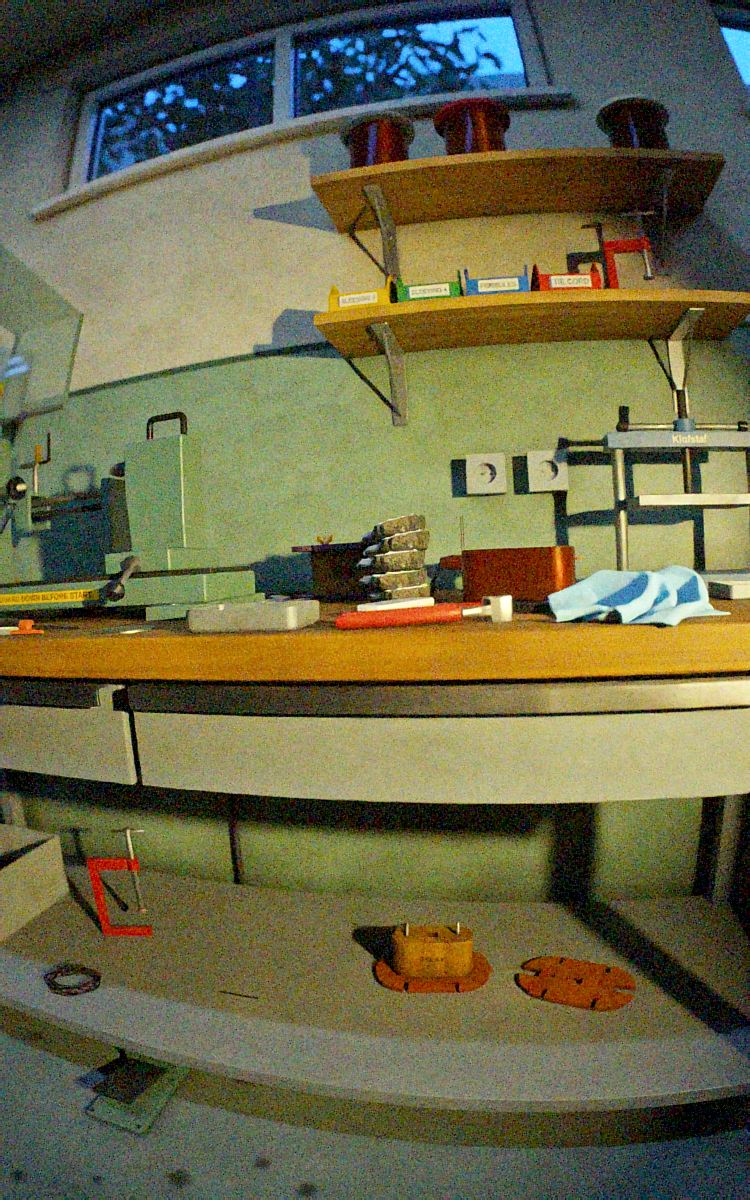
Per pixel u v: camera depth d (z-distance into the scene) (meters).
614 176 0.978
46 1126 0.755
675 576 0.621
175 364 1.355
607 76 1.071
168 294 1.344
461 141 1.004
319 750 0.658
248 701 0.641
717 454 1.132
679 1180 0.616
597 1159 0.704
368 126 1.031
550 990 0.937
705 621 0.538
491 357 1.210
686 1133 0.712
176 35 1.268
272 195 1.268
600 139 1.101
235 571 0.982
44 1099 0.822
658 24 1.013
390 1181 0.712
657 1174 0.641
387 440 1.271
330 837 1.380
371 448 1.279
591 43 1.064
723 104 1.017
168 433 1.373
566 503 1.208
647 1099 0.664
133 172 1.296
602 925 1.131
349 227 1.214
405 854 1.347
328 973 1.050
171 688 0.662
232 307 1.314
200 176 1.300
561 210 1.132
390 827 1.348
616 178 0.984
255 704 0.640
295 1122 0.848
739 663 0.520
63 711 0.727
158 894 1.341
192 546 0.956
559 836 1.271
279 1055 0.825
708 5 0.965
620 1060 0.748
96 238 1.374
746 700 0.536
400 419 1.255
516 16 1.163
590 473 1.192
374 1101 0.749
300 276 1.274
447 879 1.332
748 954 0.935
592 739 0.597
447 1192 0.682
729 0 0.989
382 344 1.185
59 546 1.466
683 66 1.022
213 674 0.629
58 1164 0.672
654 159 0.898
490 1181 0.696
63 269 1.402
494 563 0.826
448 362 1.229
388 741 0.641
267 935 1.182
